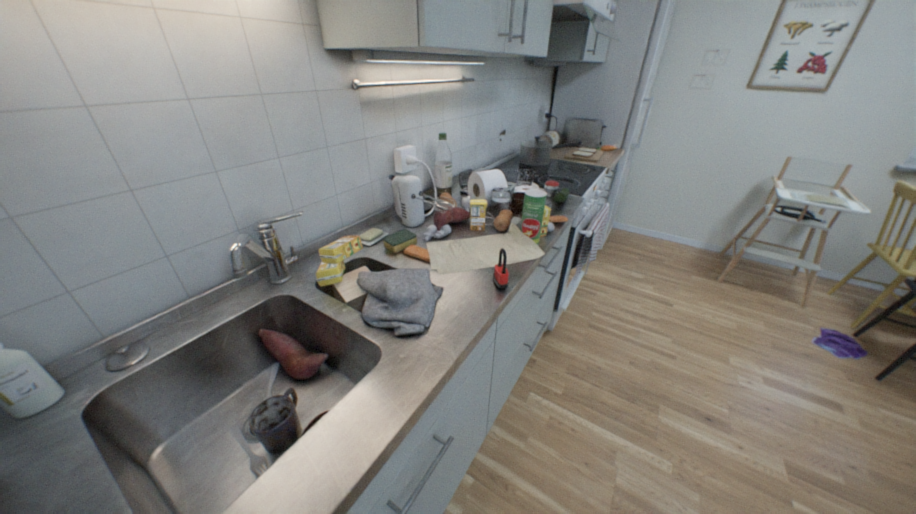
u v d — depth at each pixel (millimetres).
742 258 2731
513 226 1069
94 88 528
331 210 1009
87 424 526
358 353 733
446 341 679
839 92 2065
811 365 1744
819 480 1250
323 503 425
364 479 462
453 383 771
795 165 2197
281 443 639
